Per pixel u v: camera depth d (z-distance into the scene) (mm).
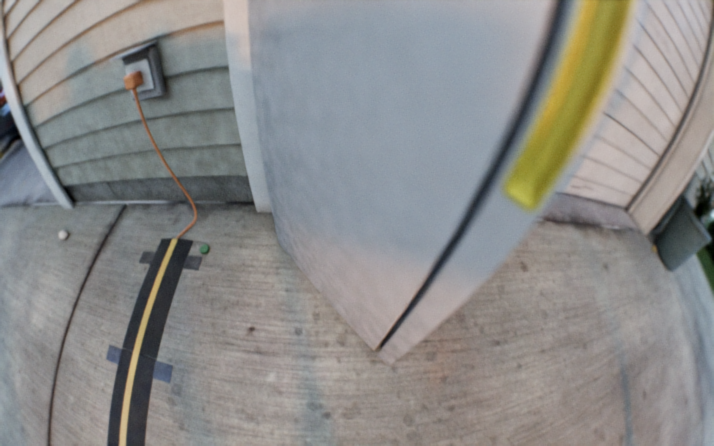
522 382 495
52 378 290
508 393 479
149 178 698
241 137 595
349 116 242
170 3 319
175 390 424
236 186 785
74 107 429
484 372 522
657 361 422
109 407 332
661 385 337
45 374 282
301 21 214
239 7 348
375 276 362
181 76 473
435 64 146
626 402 365
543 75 107
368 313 451
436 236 231
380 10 148
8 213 611
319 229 436
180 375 451
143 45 350
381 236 302
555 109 106
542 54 101
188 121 575
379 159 241
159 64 417
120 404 346
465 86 140
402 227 264
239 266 672
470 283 222
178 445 337
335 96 241
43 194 767
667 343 461
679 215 680
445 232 220
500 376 512
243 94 506
